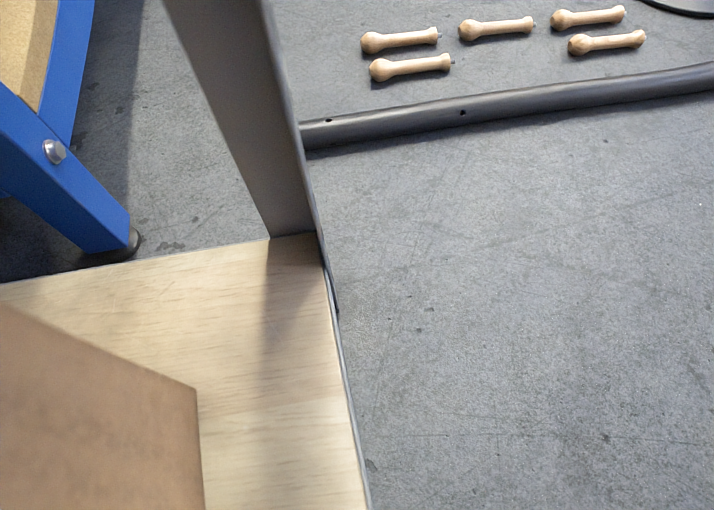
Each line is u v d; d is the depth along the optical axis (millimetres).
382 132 468
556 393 354
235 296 297
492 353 372
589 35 562
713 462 326
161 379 222
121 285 304
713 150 466
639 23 570
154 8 625
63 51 351
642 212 432
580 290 395
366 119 461
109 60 572
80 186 343
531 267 408
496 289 399
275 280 301
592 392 353
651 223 425
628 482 321
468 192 450
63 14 365
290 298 295
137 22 610
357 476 243
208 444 253
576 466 328
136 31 600
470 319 386
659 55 540
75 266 426
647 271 401
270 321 287
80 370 155
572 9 589
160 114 519
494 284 401
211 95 197
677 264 404
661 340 371
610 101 485
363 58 551
